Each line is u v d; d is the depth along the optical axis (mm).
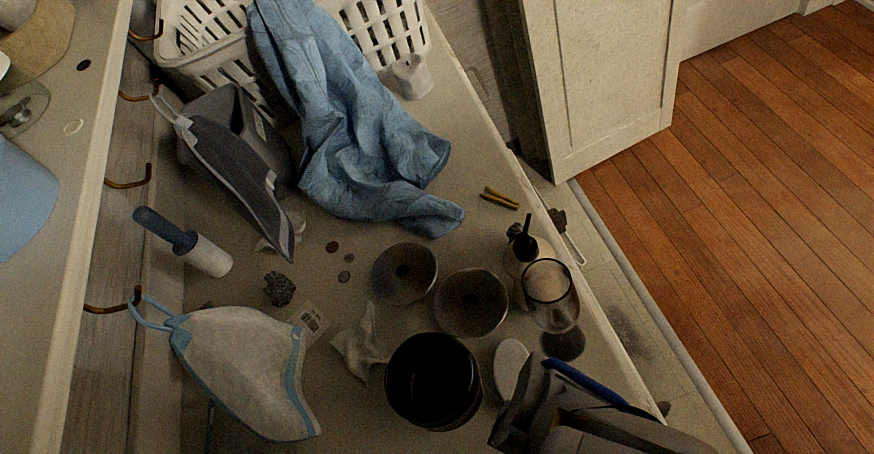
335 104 931
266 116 1090
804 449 1256
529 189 856
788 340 1396
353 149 920
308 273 884
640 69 1579
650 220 1708
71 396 657
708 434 1329
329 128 893
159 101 1174
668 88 1702
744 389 1363
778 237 1555
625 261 1652
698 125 1857
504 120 1852
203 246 879
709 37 1968
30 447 286
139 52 1214
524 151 1946
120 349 768
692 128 1858
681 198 1719
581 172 1895
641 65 1566
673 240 1647
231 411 477
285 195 990
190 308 919
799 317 1418
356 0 931
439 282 798
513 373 654
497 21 1450
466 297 748
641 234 1691
